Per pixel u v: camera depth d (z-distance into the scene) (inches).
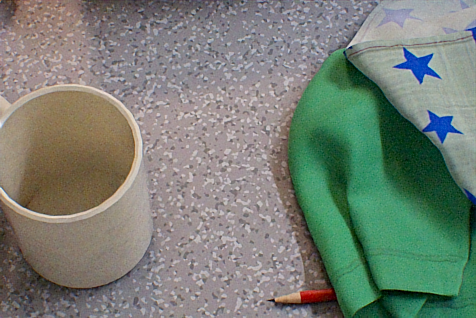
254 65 31.13
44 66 31.18
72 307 28.24
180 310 28.18
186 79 30.96
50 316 28.14
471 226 28.46
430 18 31.05
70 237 25.77
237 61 31.19
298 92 30.76
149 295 28.35
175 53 31.31
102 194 29.27
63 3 32.04
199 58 31.24
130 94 30.78
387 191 28.95
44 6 32.00
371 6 31.90
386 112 29.28
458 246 28.31
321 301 28.25
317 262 28.68
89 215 25.14
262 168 29.81
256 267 28.64
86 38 31.54
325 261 28.11
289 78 30.94
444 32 30.24
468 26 30.16
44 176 29.16
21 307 28.25
